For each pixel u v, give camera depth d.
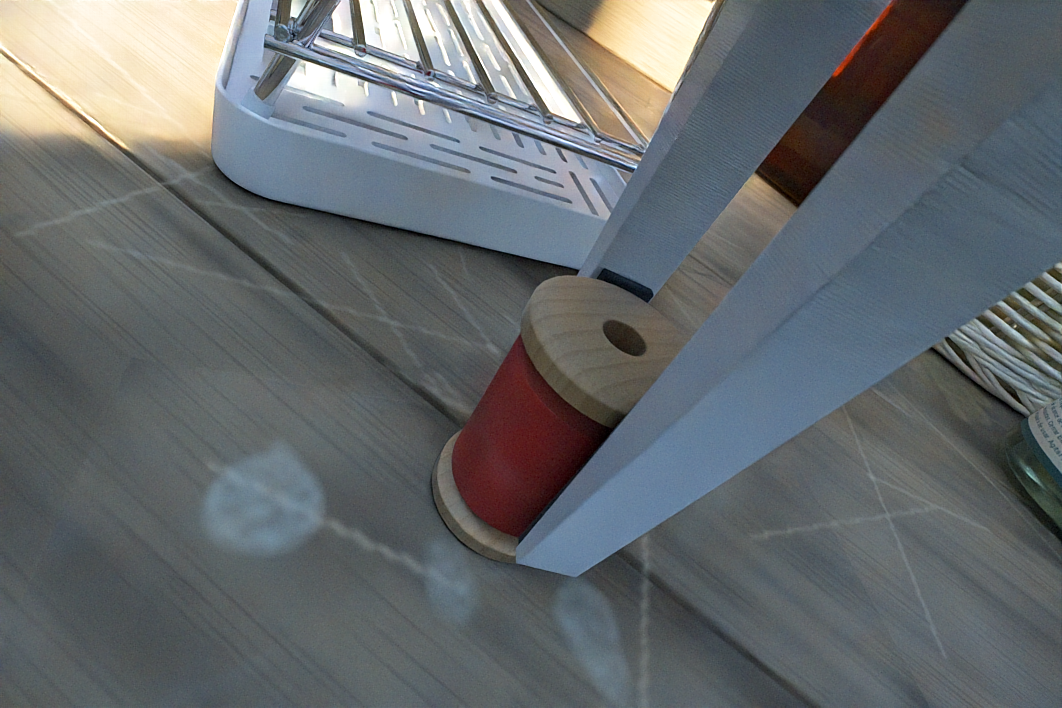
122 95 0.137
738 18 0.067
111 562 0.069
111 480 0.076
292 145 0.122
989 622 0.144
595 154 0.145
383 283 0.131
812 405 0.051
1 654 0.059
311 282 0.121
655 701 0.089
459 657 0.081
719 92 0.069
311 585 0.078
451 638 0.082
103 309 0.094
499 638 0.085
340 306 0.120
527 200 0.148
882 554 0.144
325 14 0.109
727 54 0.066
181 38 0.170
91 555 0.069
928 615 0.135
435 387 0.116
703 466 0.059
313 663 0.072
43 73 0.130
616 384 0.067
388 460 0.098
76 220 0.104
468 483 0.087
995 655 0.136
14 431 0.075
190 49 0.167
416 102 0.175
